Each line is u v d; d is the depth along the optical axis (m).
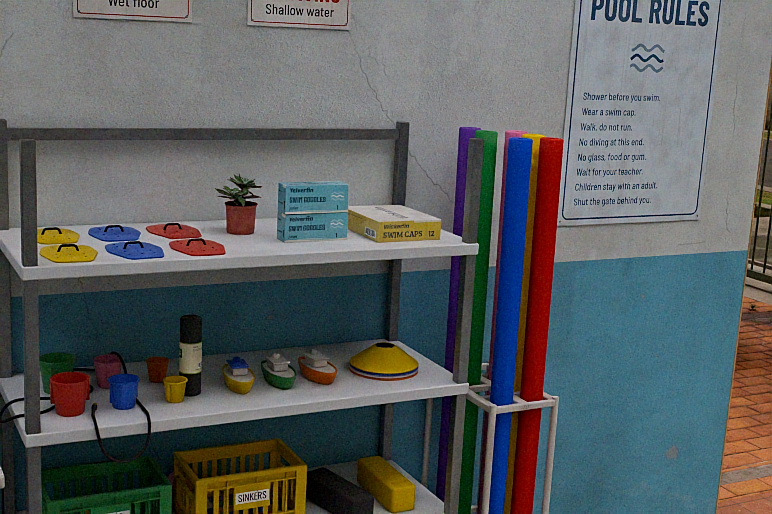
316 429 3.267
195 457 2.925
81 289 2.858
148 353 2.978
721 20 3.623
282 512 2.869
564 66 3.388
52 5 2.676
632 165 3.585
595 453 3.789
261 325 3.112
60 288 2.833
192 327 2.676
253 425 3.169
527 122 3.371
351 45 3.053
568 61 3.391
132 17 2.763
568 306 3.597
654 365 3.825
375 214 2.880
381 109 3.137
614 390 3.766
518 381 3.195
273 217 3.058
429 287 3.339
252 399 2.719
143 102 2.826
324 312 3.195
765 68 3.762
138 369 2.898
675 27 3.543
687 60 3.594
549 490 3.196
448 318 3.292
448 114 3.239
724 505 4.416
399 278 3.239
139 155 2.851
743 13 3.665
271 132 2.965
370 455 3.373
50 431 2.449
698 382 3.939
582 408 3.718
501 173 3.368
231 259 2.547
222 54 2.893
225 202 2.814
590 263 3.600
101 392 2.712
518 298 3.024
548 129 3.411
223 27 2.879
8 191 2.723
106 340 2.918
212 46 2.876
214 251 2.571
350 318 3.238
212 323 3.044
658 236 3.707
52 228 2.662
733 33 3.664
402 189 3.179
